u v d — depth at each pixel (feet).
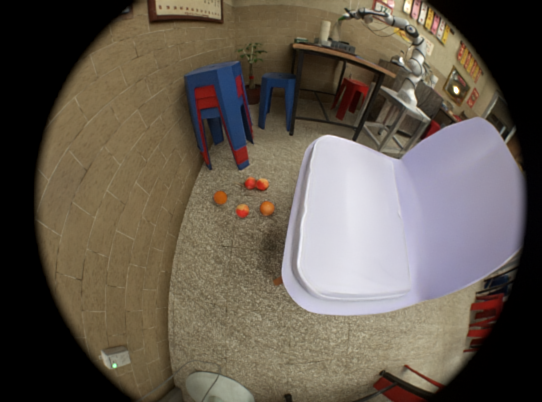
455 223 0.619
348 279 0.677
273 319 1.780
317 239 0.817
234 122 2.182
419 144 0.959
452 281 0.415
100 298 0.471
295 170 3.194
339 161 1.106
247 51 3.439
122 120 0.828
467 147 0.488
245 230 2.473
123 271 0.945
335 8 1.632
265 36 2.930
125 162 1.042
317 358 1.417
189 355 1.232
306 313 1.844
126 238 1.093
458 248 0.515
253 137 3.372
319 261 0.745
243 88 2.130
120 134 0.865
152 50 0.706
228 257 2.223
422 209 1.013
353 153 1.167
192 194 2.759
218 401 0.639
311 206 0.938
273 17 2.232
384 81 3.279
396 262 0.736
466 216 0.519
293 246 0.941
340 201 0.921
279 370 1.293
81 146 0.381
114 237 0.902
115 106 0.650
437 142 0.772
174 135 1.942
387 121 3.894
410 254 0.909
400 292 0.647
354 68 3.708
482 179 0.374
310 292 0.668
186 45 1.249
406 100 2.262
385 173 1.129
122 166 1.004
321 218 0.880
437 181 0.872
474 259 0.318
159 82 1.168
